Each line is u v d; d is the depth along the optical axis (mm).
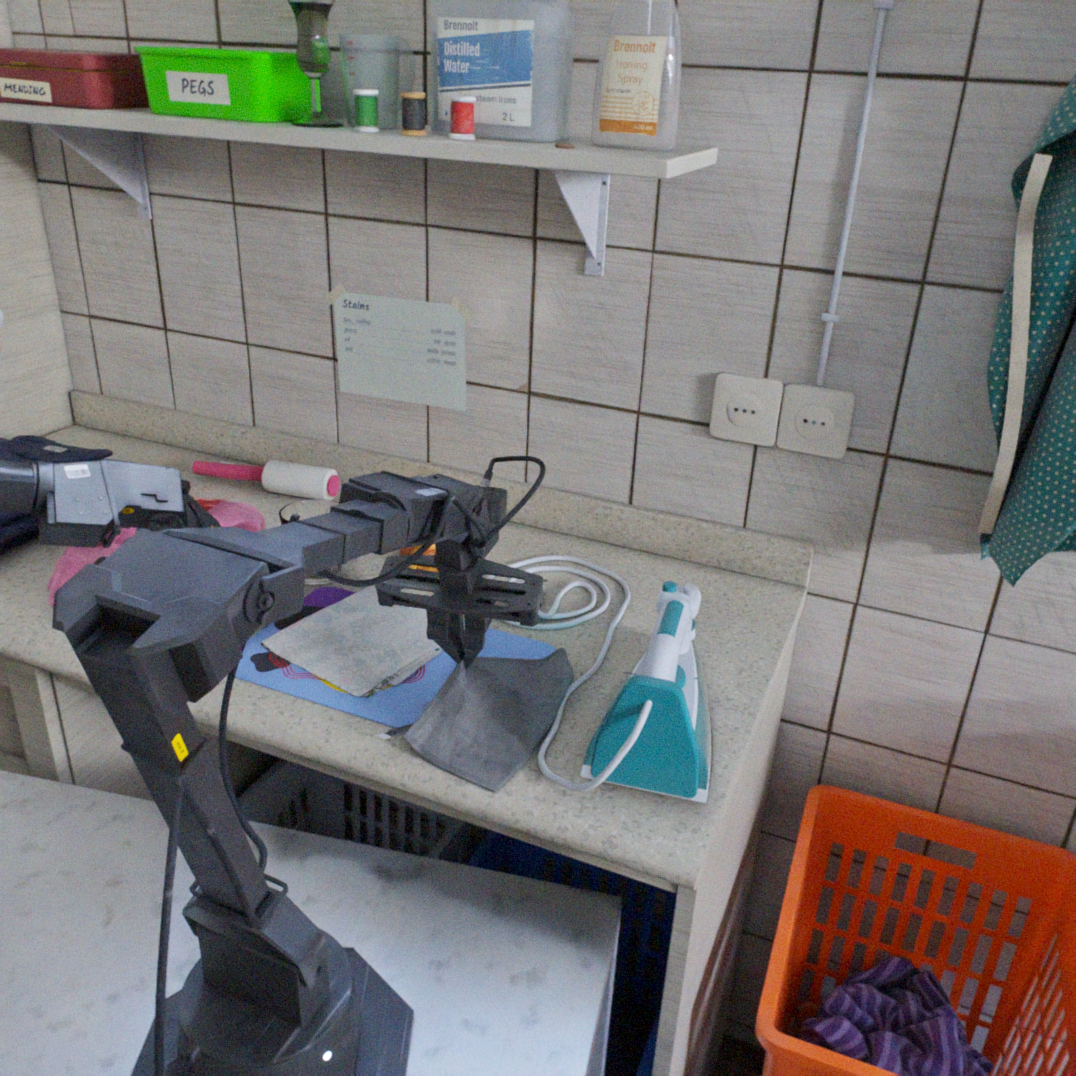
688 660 973
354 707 1001
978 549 1183
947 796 1329
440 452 1437
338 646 1093
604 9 1114
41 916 874
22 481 792
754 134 1102
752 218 1138
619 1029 1526
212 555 545
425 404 1413
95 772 1245
